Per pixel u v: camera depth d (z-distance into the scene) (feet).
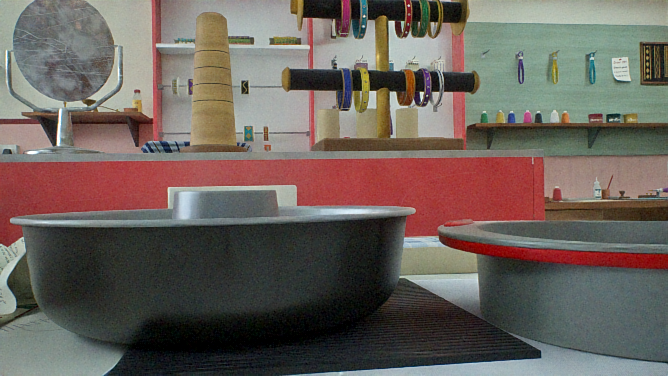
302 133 9.656
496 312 1.205
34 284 1.120
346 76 2.849
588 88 10.570
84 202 2.489
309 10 2.879
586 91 10.565
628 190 10.709
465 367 0.945
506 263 1.155
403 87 2.965
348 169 2.629
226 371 0.905
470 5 10.376
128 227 0.952
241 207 1.272
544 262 1.065
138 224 0.928
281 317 1.008
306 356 0.979
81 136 9.551
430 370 0.933
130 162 2.514
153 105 9.186
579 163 10.598
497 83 10.362
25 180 2.461
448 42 10.260
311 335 1.123
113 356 1.054
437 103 3.001
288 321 1.019
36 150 2.545
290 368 0.921
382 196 2.646
